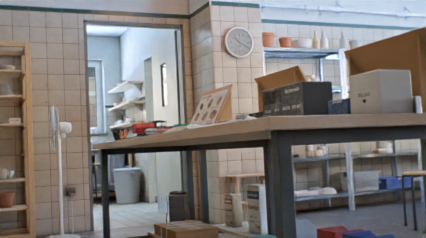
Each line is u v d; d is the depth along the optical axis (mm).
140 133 3396
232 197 3657
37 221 5089
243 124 1521
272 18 6225
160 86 6506
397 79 1592
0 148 5013
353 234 2476
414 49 1925
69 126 4889
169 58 6130
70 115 5277
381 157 6669
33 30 5205
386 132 1571
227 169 5249
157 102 6649
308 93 1931
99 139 9110
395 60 2029
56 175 5185
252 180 5342
